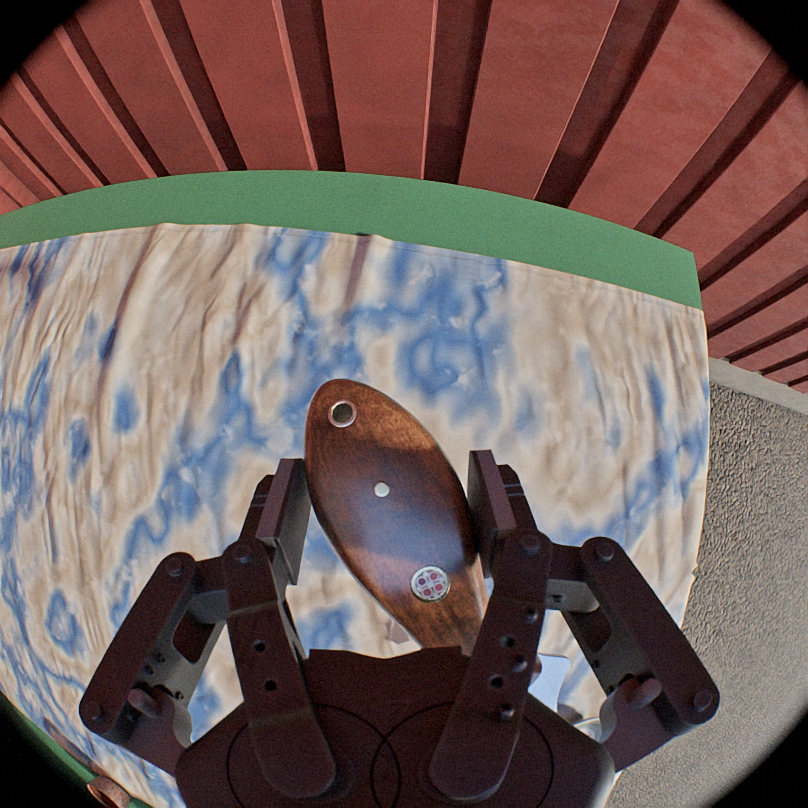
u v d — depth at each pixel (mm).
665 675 55
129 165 623
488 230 441
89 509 370
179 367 404
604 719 60
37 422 387
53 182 651
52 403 393
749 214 455
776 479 1183
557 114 437
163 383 401
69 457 381
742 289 662
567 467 391
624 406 404
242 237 431
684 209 534
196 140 571
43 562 351
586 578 85
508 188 627
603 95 389
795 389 1022
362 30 349
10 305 422
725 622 1070
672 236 607
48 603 339
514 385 406
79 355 406
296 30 360
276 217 442
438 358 410
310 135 587
